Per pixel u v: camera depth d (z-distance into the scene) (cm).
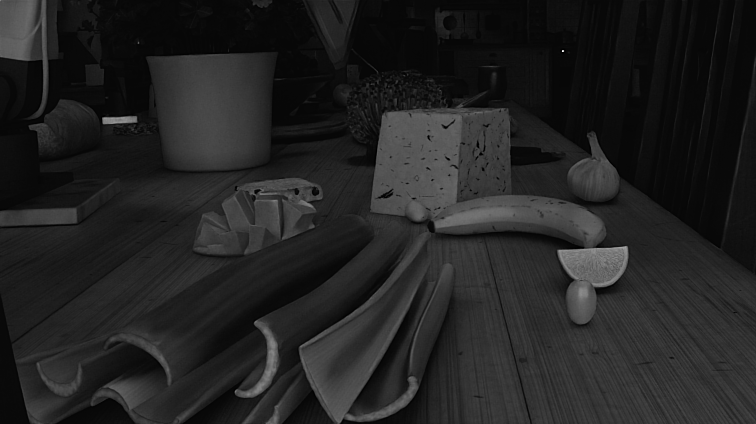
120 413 38.9
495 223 74.7
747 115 70.9
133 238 76.4
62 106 140.4
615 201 90.9
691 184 88.8
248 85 117.3
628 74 142.8
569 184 90.4
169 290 59.7
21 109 85.2
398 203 85.1
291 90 155.2
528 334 49.8
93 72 449.2
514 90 1076.3
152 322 35.1
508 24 1120.0
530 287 59.5
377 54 212.3
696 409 38.6
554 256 68.0
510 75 1073.5
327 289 42.2
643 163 109.8
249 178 111.1
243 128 117.9
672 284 59.3
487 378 43.3
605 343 47.9
